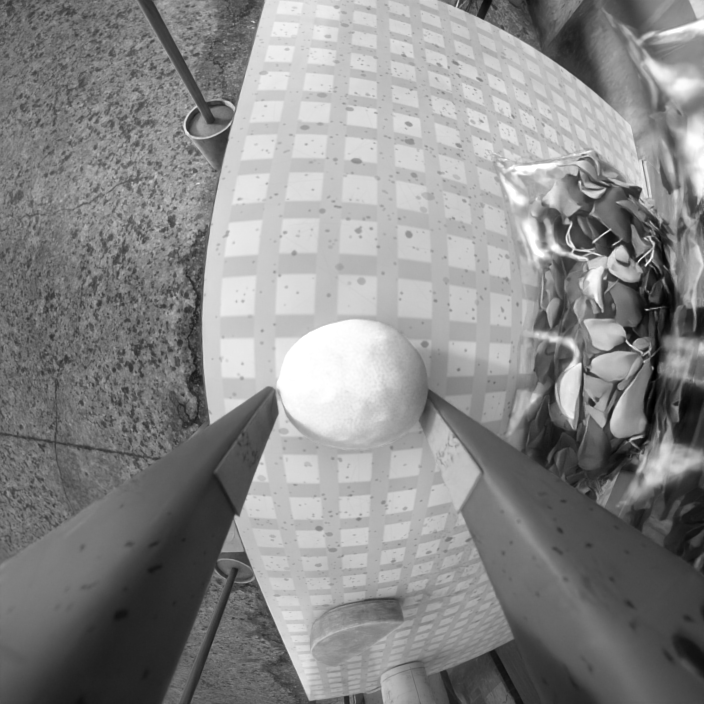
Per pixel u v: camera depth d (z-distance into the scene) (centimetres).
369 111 10.9
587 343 9.5
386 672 20.3
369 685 21.2
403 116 11.3
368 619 14.0
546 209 12.3
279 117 10.1
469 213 13.0
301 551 14.2
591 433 9.8
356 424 7.3
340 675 19.1
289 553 14.1
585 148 14.3
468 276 13.6
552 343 14.0
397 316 13.1
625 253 8.2
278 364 12.4
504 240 13.7
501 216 13.5
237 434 6.2
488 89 11.8
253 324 11.9
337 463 13.6
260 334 12.0
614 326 8.9
